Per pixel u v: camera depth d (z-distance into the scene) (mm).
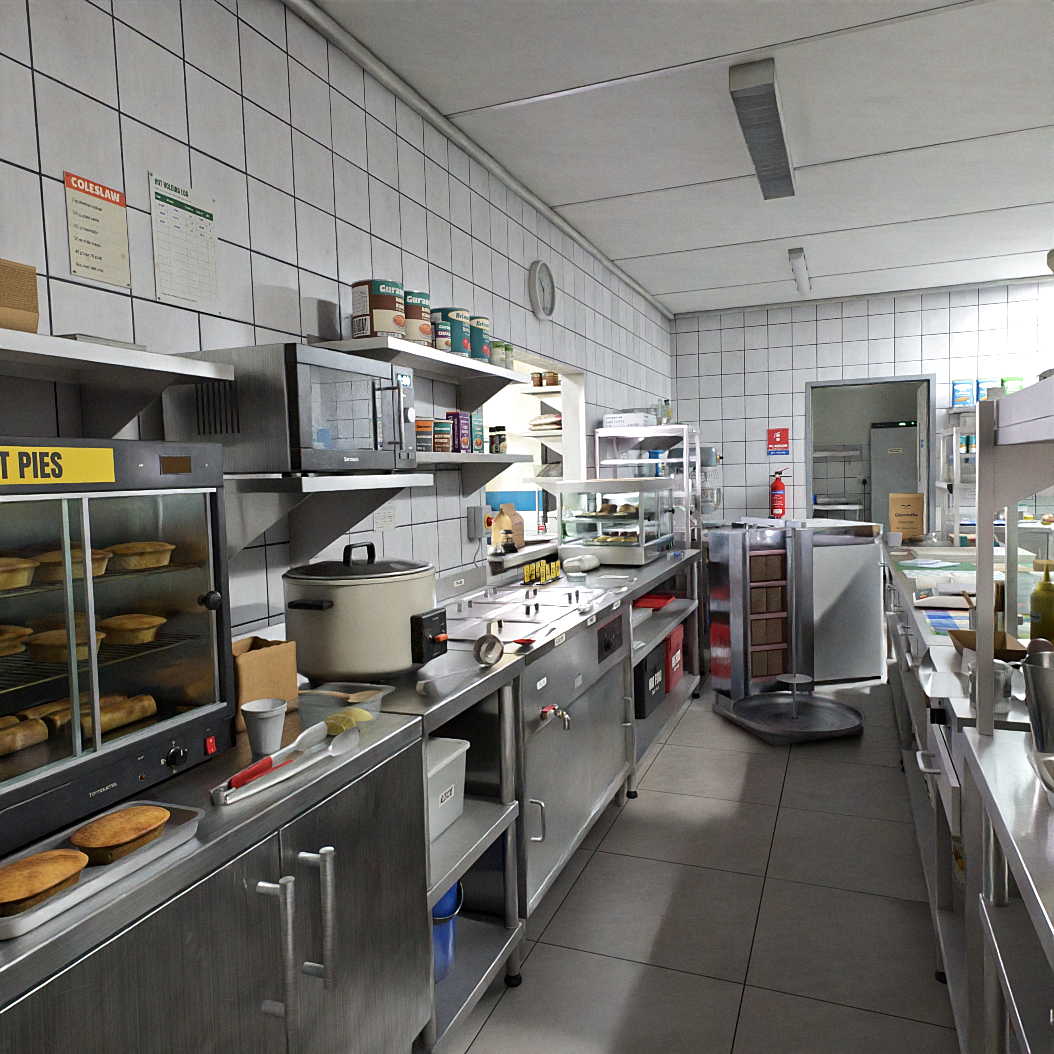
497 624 2629
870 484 9716
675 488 5651
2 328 1245
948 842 2145
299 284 2389
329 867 1267
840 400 10005
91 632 1191
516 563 3724
